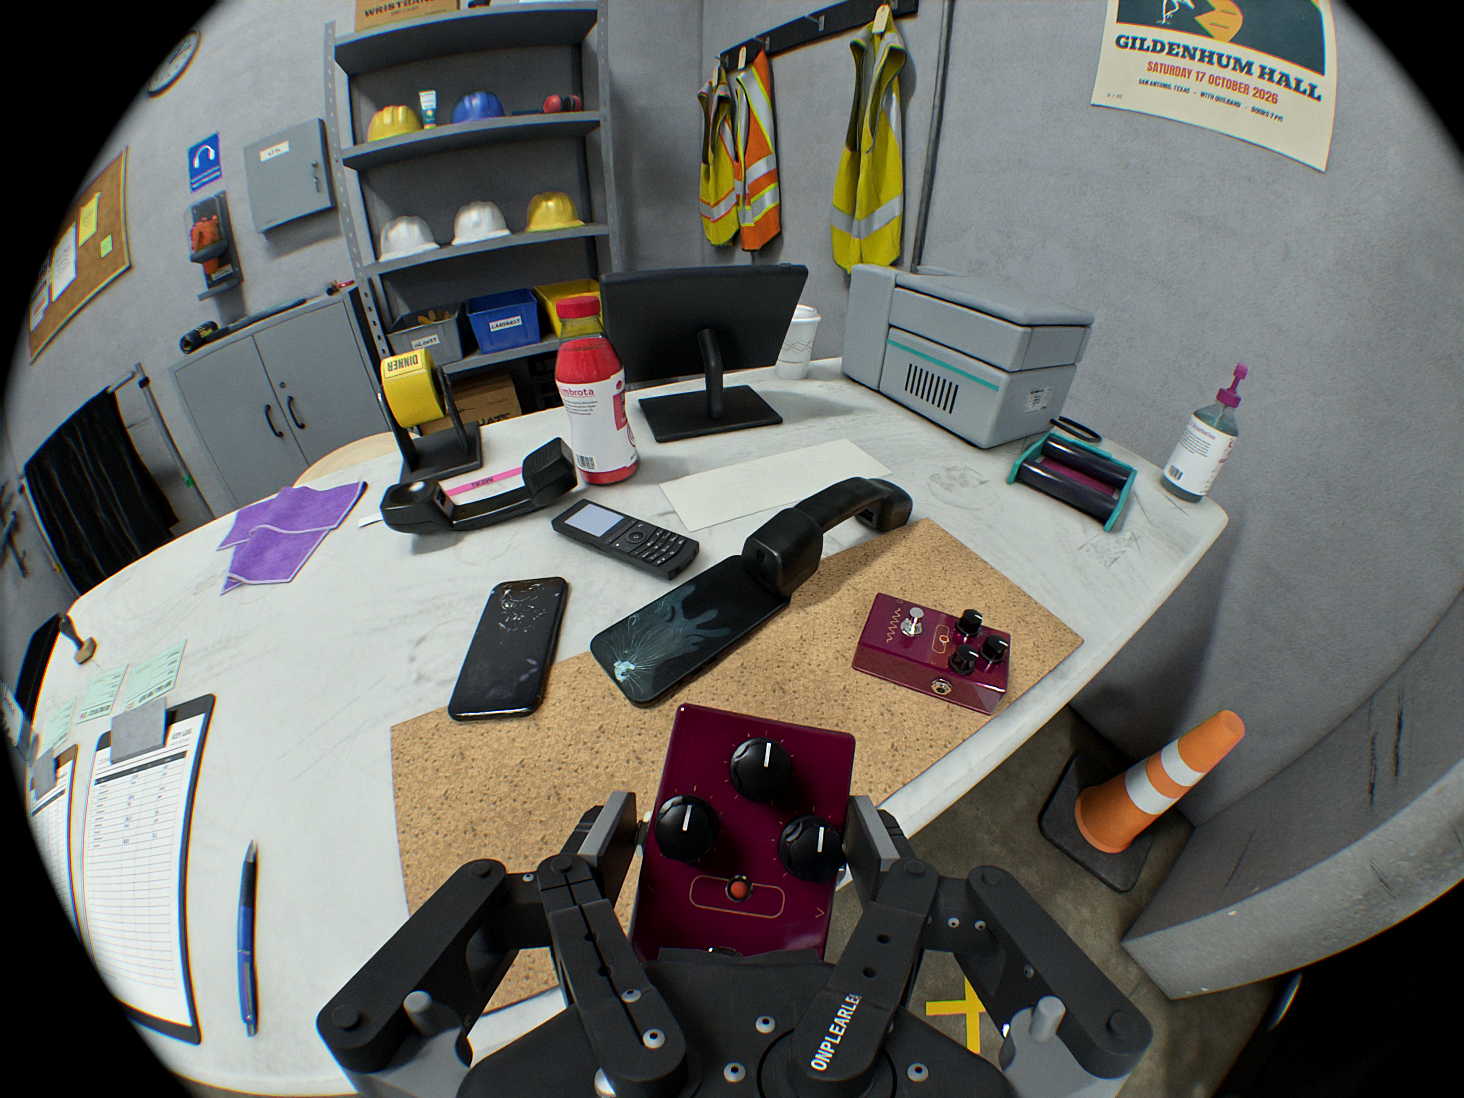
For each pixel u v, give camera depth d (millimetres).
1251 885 469
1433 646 346
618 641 340
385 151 937
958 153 872
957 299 570
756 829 127
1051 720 1121
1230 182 467
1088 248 742
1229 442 508
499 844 231
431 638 344
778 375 822
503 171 1417
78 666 212
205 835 178
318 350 1129
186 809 182
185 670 271
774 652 353
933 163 937
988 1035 603
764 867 123
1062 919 755
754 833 127
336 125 749
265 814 209
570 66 1267
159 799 174
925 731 306
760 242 1547
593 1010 51
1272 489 606
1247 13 235
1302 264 430
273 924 158
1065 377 631
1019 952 72
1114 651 375
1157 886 779
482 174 1381
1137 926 699
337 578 386
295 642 322
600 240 1802
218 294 985
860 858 121
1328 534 532
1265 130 364
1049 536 494
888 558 444
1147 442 792
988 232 908
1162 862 818
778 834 127
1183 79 424
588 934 70
